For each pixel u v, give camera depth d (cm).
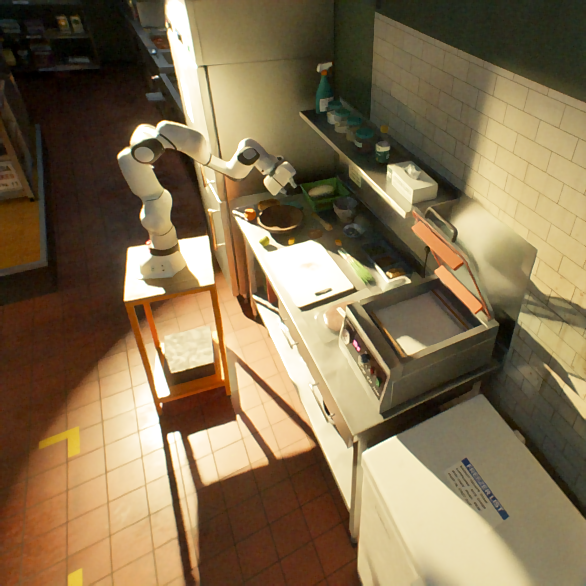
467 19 175.9
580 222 152.2
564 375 175.0
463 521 156.2
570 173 151.1
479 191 191.2
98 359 305.0
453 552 149.5
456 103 191.4
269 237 266.9
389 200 201.5
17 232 361.6
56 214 426.0
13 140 388.4
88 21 696.2
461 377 196.5
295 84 275.9
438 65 196.2
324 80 262.8
